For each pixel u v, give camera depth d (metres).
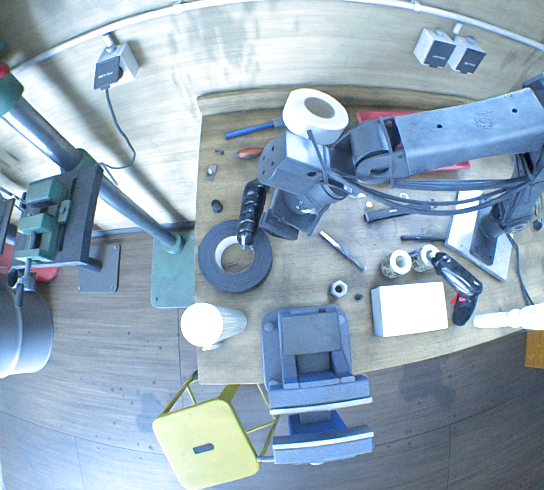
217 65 0.522
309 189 0.319
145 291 1.390
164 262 1.392
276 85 0.599
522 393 1.064
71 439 1.096
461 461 0.981
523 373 1.106
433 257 0.434
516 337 1.188
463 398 1.114
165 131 0.724
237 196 0.566
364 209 0.546
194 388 1.221
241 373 0.454
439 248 0.512
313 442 0.274
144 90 0.557
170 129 0.719
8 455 1.004
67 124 0.598
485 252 0.477
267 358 0.445
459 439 1.033
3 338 0.915
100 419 1.152
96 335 1.313
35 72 0.400
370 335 0.466
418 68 0.522
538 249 0.496
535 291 0.463
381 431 1.104
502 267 0.473
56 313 1.356
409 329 0.417
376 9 0.381
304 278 0.506
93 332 1.319
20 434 1.072
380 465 1.037
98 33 0.356
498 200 0.239
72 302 1.377
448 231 0.517
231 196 0.567
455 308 0.432
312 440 0.277
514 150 0.193
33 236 0.450
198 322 0.259
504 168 0.575
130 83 0.525
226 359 0.463
